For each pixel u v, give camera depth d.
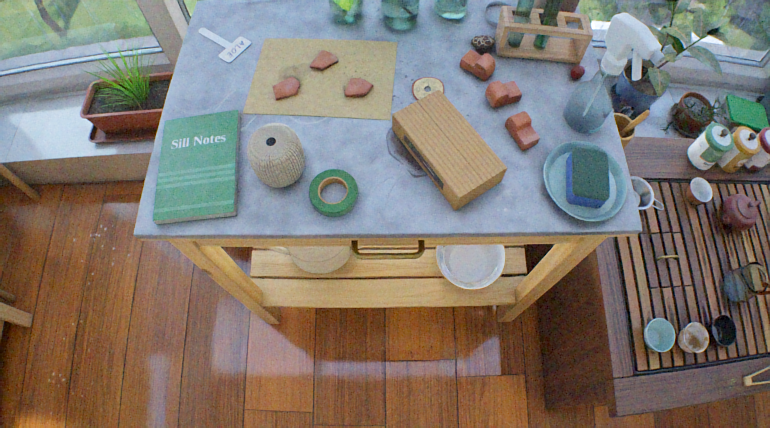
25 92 1.452
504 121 0.707
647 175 0.989
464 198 0.622
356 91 0.717
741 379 0.797
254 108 0.718
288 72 0.747
